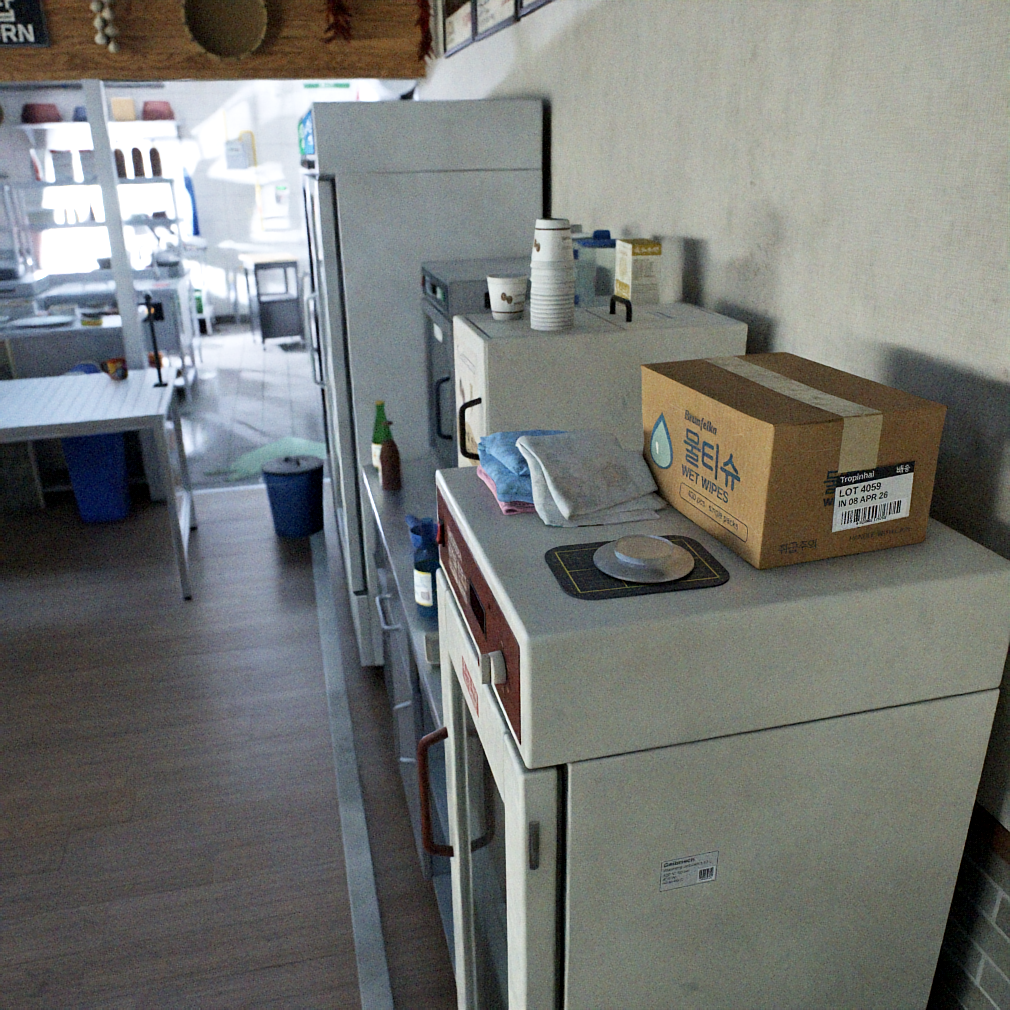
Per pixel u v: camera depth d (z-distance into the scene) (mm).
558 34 2459
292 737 2877
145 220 7019
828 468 931
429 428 2708
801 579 930
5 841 2447
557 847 944
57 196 9192
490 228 2659
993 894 1144
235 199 9607
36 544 4355
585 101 2309
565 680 852
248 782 2672
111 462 4496
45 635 3518
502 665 914
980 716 1006
